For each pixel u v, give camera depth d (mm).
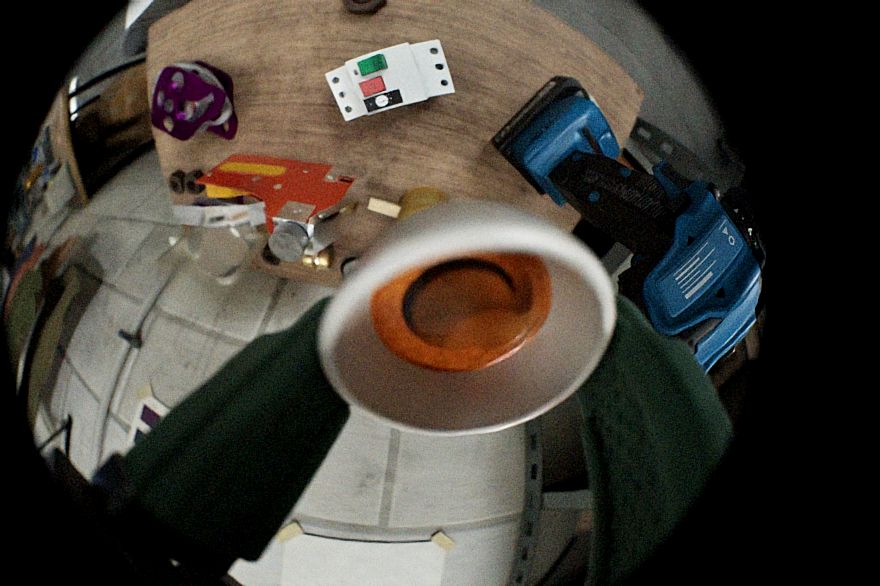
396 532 192
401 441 277
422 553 168
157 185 546
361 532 187
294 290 399
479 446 282
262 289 385
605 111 125
